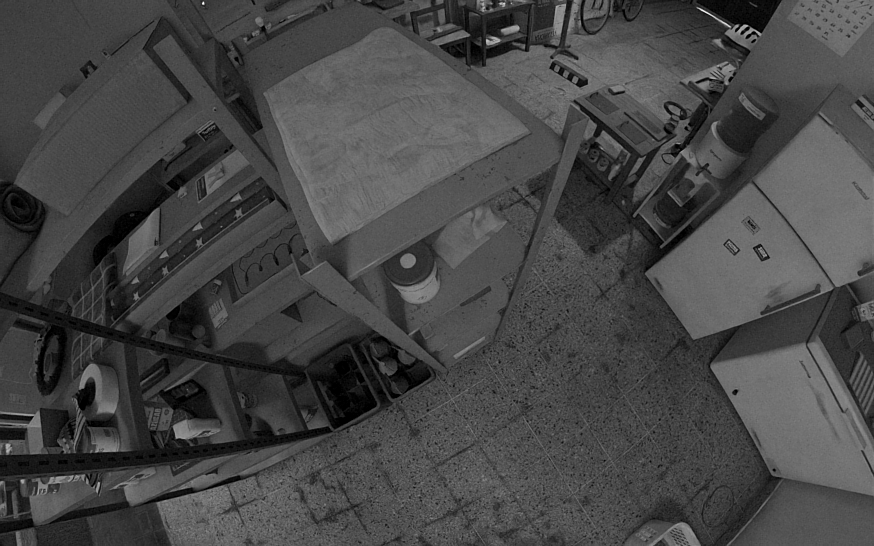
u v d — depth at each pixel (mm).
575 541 1304
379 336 1757
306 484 1619
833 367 684
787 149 629
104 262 786
